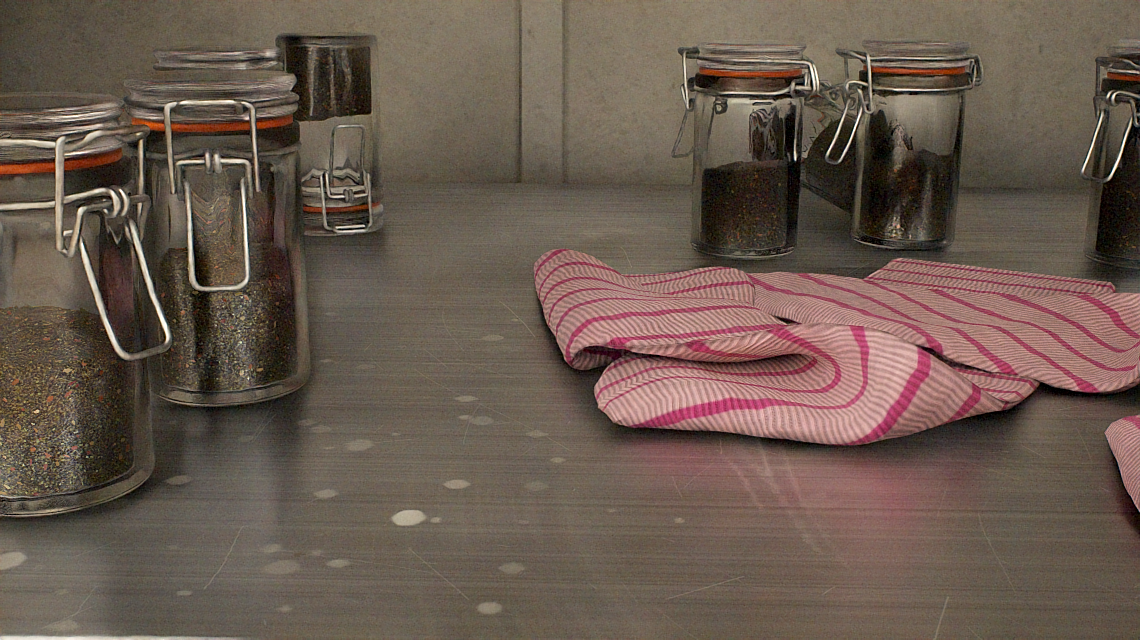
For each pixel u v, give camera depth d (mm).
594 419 381
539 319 490
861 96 596
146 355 299
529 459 350
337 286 540
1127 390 410
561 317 434
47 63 823
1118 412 390
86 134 287
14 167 288
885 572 285
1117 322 464
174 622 261
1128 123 554
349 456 351
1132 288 544
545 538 301
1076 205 739
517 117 824
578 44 811
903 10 801
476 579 280
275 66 509
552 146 828
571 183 834
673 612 266
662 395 364
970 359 415
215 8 812
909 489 331
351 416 383
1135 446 330
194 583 278
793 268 577
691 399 362
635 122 823
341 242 627
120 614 264
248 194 366
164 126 356
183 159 356
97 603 269
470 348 452
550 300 460
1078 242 637
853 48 808
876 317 439
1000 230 666
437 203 734
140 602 269
